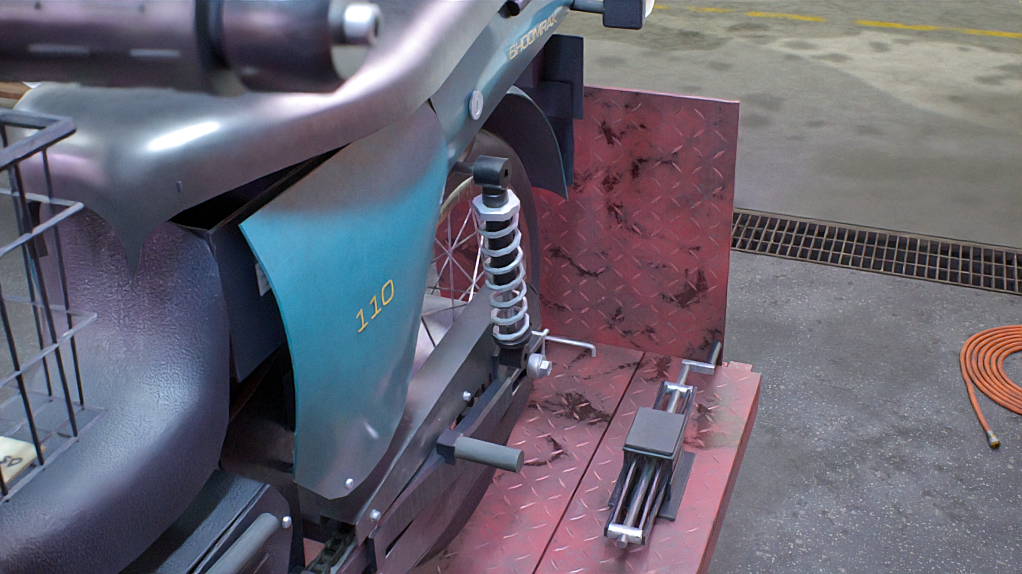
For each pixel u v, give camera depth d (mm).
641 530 1353
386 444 942
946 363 2944
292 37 216
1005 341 3007
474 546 1419
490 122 1419
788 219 3748
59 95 685
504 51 1026
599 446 1596
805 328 3122
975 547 2323
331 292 769
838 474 2550
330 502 946
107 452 663
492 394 1162
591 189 1657
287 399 936
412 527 1047
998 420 2713
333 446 826
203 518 749
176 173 647
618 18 1203
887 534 2367
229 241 701
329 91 230
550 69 1409
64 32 228
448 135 931
